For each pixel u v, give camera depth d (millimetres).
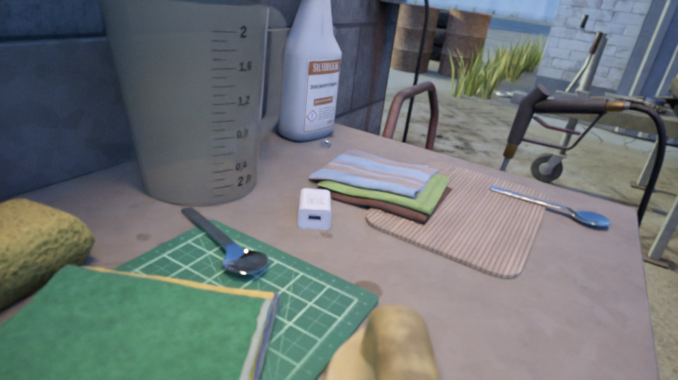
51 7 418
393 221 439
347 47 936
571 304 356
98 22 461
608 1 4080
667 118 2203
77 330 255
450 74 6147
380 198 459
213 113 390
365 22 977
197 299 283
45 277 300
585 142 3917
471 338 308
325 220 413
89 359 238
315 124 625
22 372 226
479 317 329
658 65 3966
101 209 407
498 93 2763
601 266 414
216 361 242
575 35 4300
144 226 390
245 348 253
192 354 245
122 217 399
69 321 260
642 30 3943
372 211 453
